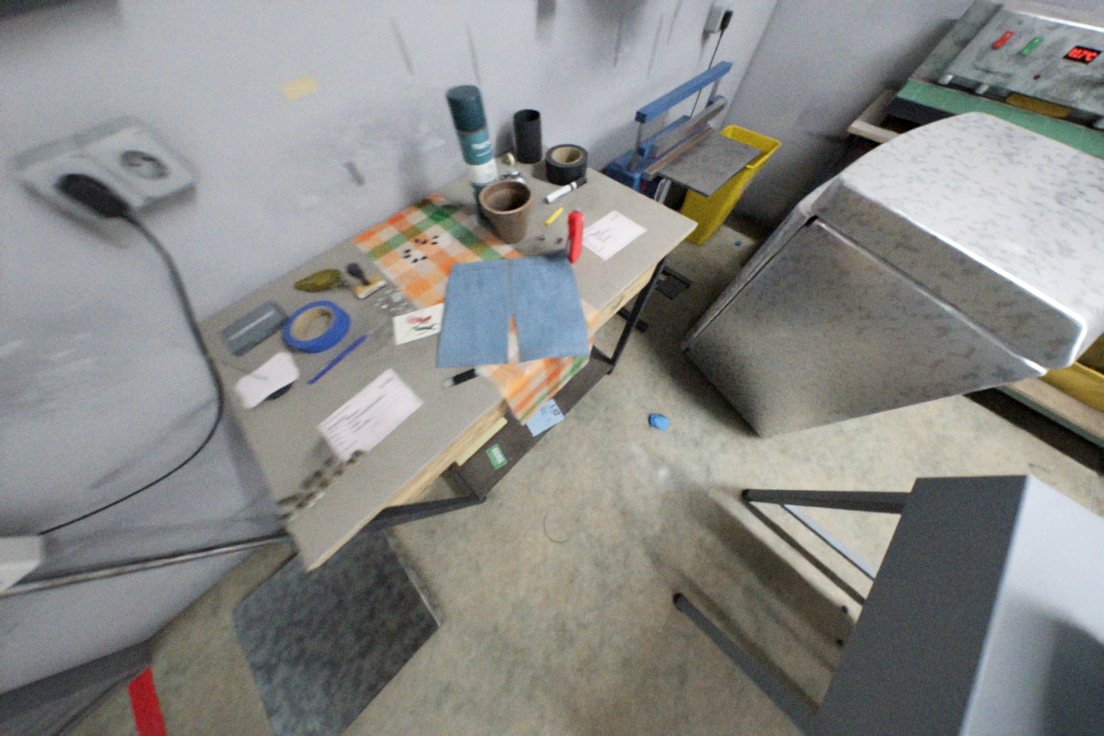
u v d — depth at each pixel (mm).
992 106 947
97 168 343
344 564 1074
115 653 961
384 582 1044
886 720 406
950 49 987
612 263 591
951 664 395
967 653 391
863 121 1102
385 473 415
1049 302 492
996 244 556
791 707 528
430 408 458
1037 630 385
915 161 691
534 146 729
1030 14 822
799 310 877
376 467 419
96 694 933
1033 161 680
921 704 391
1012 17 844
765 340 1034
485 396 465
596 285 565
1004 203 611
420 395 469
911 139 736
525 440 1217
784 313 924
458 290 565
